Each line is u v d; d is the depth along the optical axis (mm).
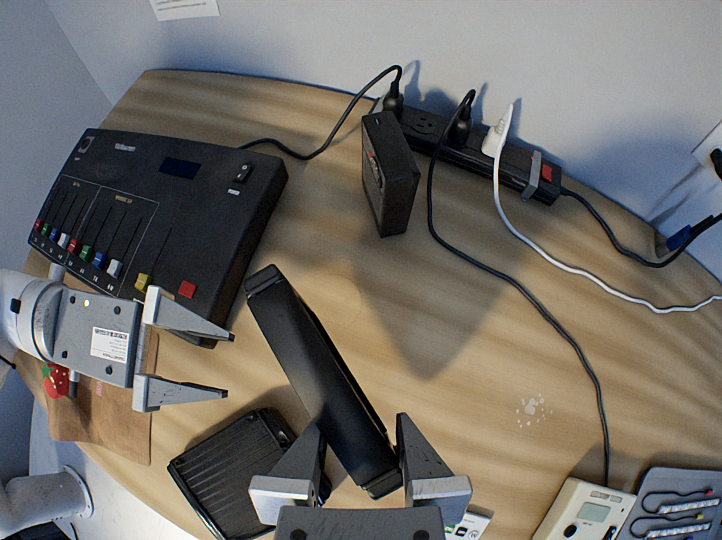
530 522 290
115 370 204
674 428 302
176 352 358
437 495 125
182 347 359
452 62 354
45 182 595
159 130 455
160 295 227
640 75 220
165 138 387
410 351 355
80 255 330
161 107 472
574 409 328
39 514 254
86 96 609
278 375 350
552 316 361
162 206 356
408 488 133
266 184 359
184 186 362
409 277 378
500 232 392
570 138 372
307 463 151
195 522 297
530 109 366
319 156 426
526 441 322
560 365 344
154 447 324
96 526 395
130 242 344
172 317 225
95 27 400
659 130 263
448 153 400
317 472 157
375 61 399
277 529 107
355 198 407
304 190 412
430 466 147
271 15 362
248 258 369
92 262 326
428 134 398
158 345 360
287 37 399
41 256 400
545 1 215
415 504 126
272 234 396
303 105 454
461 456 321
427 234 392
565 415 327
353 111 448
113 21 388
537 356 349
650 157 309
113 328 212
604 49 225
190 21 392
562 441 318
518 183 391
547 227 393
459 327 361
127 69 546
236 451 307
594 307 362
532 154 391
